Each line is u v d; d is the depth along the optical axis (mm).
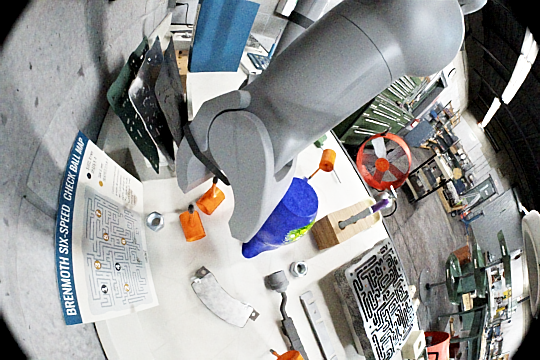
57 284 53
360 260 272
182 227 241
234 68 577
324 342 222
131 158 279
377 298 238
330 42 68
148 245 222
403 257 1678
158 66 249
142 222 231
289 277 279
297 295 264
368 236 397
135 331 127
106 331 77
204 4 307
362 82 76
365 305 227
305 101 88
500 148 3025
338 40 66
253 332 207
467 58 1573
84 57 99
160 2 389
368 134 2091
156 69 236
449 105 3494
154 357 129
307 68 79
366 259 276
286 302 235
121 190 198
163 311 179
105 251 131
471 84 2582
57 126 82
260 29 1108
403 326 218
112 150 204
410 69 68
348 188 462
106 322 83
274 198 136
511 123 1770
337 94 83
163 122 264
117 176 195
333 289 291
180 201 281
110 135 194
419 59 58
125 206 199
